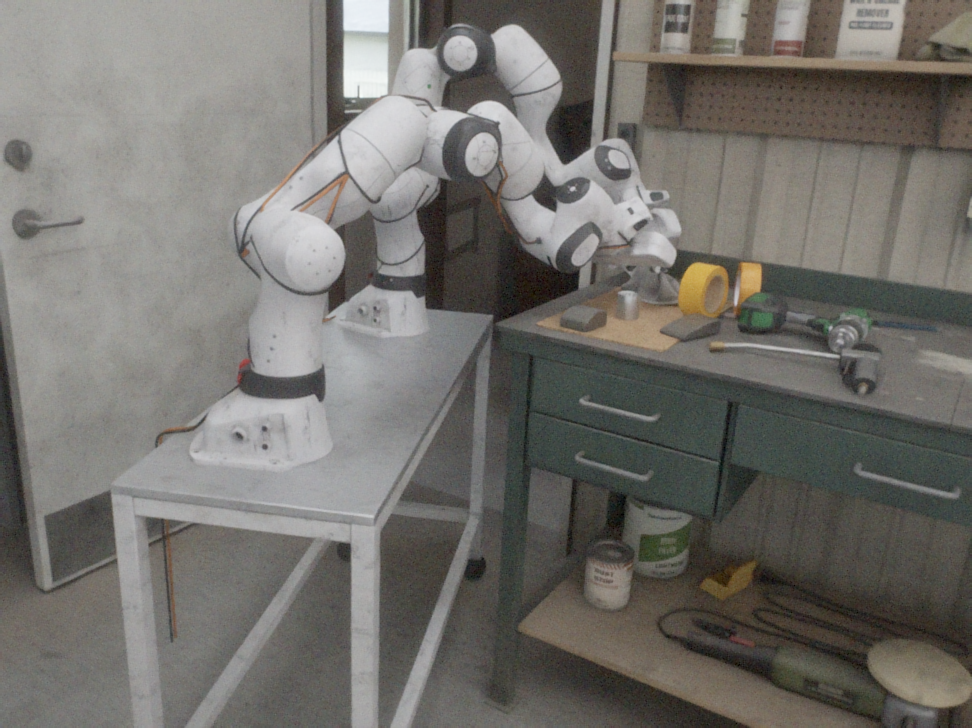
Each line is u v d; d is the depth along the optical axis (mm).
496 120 1453
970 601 2014
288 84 2600
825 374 1488
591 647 1844
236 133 2480
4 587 2323
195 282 2474
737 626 1939
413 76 1852
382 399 1640
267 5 2474
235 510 1249
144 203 2283
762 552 2286
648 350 1573
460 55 1775
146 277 2336
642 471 1609
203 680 2012
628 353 1552
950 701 1541
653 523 2067
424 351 1930
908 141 1813
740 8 1805
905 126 1809
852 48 1704
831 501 2155
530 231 1743
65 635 2144
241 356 2678
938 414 1328
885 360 1582
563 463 1698
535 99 1861
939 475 1334
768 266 2034
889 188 1915
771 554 2275
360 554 1235
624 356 1557
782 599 2049
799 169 2005
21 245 2036
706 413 1513
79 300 2189
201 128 2379
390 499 1308
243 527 1256
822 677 1686
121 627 2184
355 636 1279
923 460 1341
